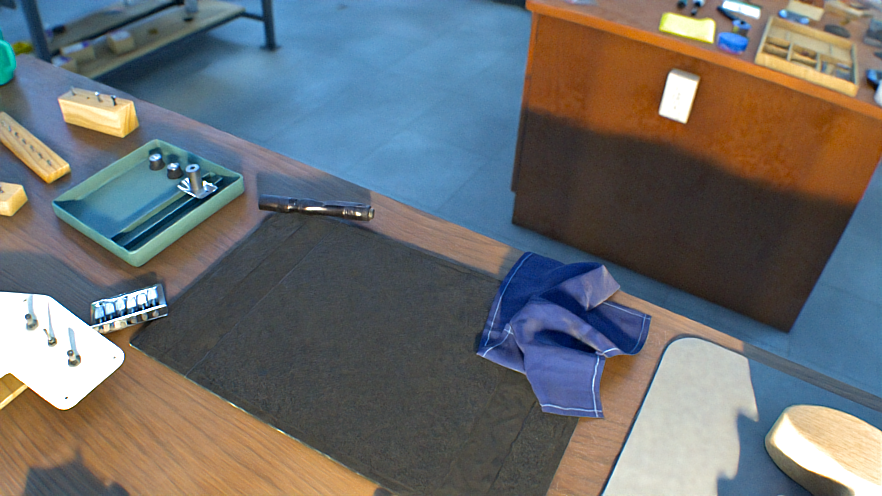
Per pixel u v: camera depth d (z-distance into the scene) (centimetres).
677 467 47.6
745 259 171.0
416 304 60.0
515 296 61.3
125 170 74.6
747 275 173.4
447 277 63.1
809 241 157.4
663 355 56.7
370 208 69.0
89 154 78.0
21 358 47.8
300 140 242.8
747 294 176.7
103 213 67.9
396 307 59.6
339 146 240.6
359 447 47.7
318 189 74.1
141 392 50.3
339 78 286.5
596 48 160.4
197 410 49.5
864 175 140.0
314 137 245.0
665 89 152.3
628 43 155.0
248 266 62.7
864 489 40.9
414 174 228.4
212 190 70.8
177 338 54.8
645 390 53.9
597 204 187.7
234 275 61.6
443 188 222.6
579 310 58.4
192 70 289.5
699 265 180.3
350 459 46.9
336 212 68.3
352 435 48.5
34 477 42.9
